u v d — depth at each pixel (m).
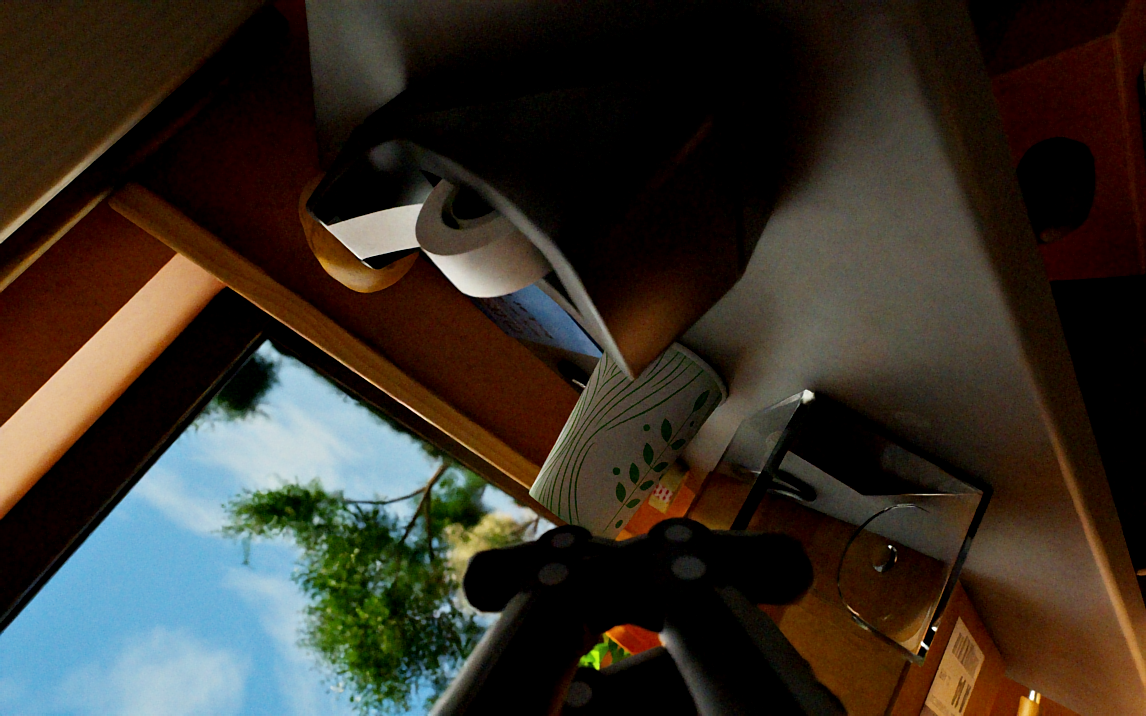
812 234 0.121
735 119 0.084
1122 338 0.609
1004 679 0.649
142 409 0.444
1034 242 0.106
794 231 0.123
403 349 0.386
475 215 0.127
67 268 0.284
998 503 0.177
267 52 0.322
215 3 0.245
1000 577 0.235
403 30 0.149
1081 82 0.353
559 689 0.081
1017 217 0.100
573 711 0.106
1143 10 0.345
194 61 0.245
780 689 0.066
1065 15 0.366
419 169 0.151
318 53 0.194
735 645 0.074
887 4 0.073
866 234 0.111
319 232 0.236
